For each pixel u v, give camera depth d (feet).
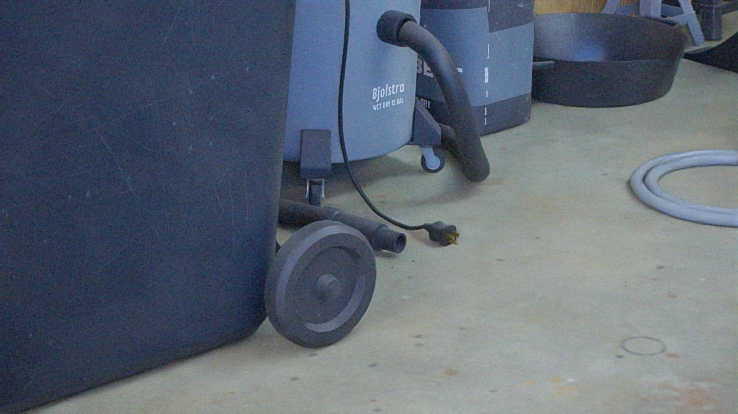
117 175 6.615
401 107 9.176
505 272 8.202
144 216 6.771
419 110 9.366
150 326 6.988
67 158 6.437
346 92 8.915
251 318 7.344
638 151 9.930
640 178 9.303
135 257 6.813
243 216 7.109
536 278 8.134
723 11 12.355
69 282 6.644
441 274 8.177
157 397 6.947
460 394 6.980
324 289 7.260
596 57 11.700
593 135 10.211
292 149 9.043
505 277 8.144
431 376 7.136
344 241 7.272
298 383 7.071
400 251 8.373
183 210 6.889
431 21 10.035
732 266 8.282
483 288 8.018
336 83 8.884
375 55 8.907
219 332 7.253
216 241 7.060
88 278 6.697
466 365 7.237
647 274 8.184
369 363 7.252
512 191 9.280
